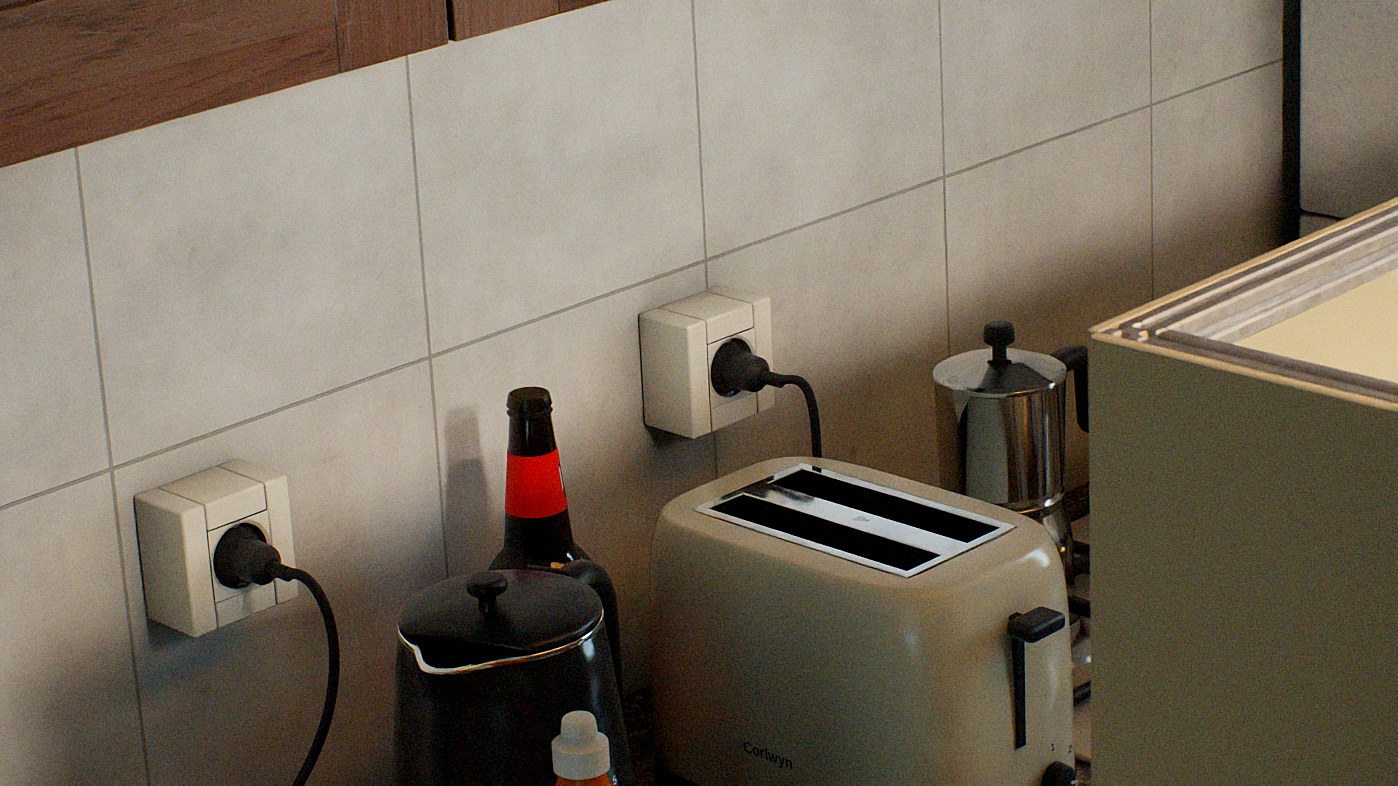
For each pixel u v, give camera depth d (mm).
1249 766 1346
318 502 2103
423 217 2118
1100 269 2638
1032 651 2062
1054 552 2079
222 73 1561
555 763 1783
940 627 2008
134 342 1974
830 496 2194
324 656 2132
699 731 2151
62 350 1937
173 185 1971
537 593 1945
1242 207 2762
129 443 1986
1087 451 2674
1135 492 1349
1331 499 1280
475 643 1904
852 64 2379
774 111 2331
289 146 2028
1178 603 1349
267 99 2008
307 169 2042
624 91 2222
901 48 2414
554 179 2193
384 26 1626
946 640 2011
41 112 1492
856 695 2040
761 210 2342
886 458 2495
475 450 2191
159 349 1988
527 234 2185
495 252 2168
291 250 2046
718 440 2358
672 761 2182
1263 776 1342
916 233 2467
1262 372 1292
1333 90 2707
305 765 1990
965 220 2505
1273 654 1321
